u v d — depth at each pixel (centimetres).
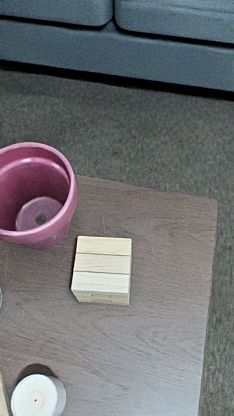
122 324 51.3
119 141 120.3
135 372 48.4
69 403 46.9
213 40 93.2
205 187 111.5
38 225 57.5
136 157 117.2
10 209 56.3
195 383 47.7
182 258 55.6
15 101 129.5
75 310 52.4
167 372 48.3
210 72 105.8
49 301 53.0
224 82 107.9
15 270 55.3
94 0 90.6
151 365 48.8
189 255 55.8
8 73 136.1
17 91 131.7
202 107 126.3
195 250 56.1
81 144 120.1
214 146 118.6
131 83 132.3
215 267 99.8
